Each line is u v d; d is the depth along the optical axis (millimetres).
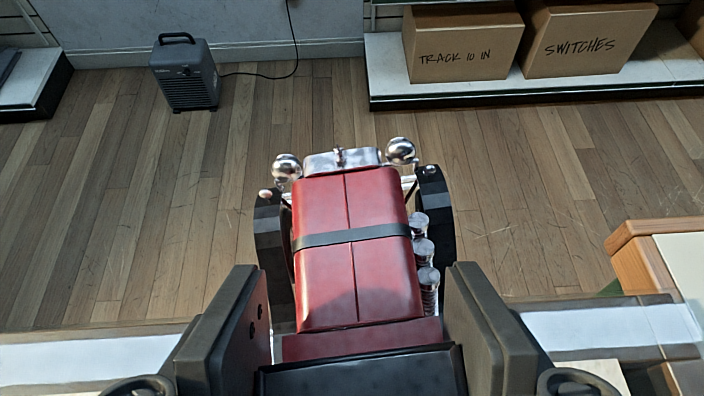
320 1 1720
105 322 1272
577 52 1571
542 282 1326
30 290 1331
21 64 1750
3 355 313
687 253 372
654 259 369
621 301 331
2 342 319
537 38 1538
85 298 1314
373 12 1746
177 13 1728
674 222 389
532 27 1569
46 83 1718
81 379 303
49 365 309
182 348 71
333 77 1863
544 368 78
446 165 1588
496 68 1613
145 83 1855
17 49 1757
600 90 1669
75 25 1745
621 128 1679
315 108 1759
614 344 313
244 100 1790
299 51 1898
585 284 1321
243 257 1385
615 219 1449
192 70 1584
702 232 384
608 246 420
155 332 321
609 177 1547
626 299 332
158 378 68
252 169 1586
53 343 318
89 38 1799
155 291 1324
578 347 312
